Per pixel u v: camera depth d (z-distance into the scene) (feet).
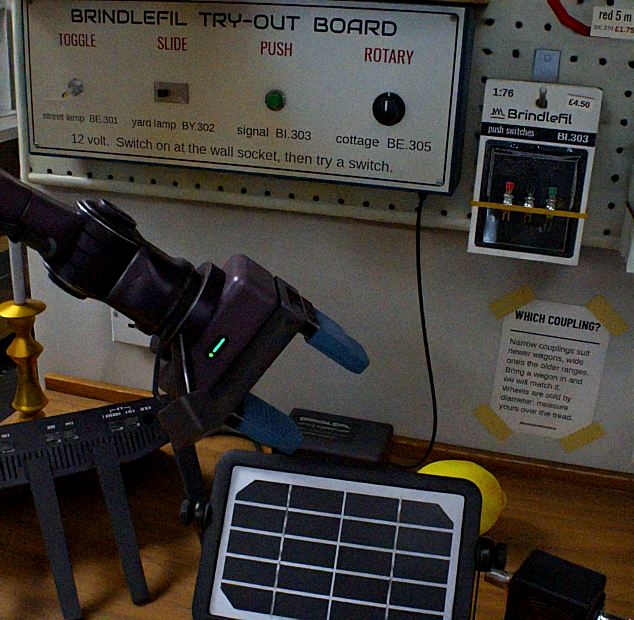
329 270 2.731
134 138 2.441
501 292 2.597
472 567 1.785
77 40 2.382
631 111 2.228
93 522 2.391
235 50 2.265
